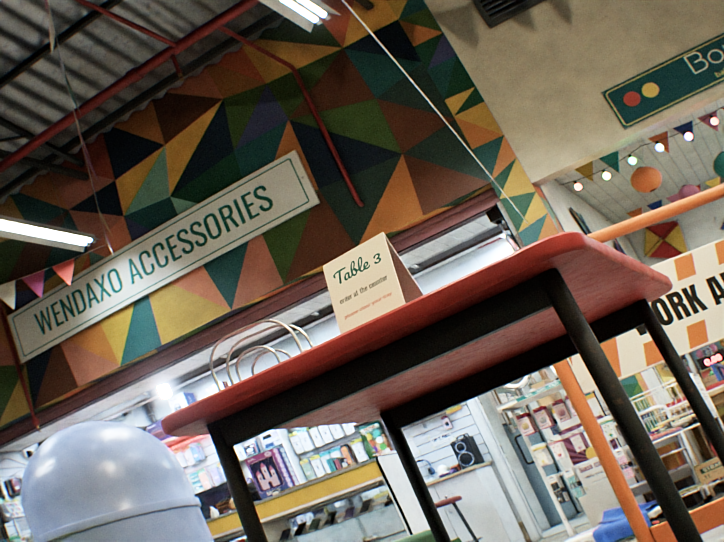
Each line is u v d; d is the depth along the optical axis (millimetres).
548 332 1417
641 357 1875
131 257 6741
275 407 1162
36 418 6941
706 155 7189
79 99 6692
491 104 5692
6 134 6775
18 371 7085
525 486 8977
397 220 5865
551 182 6235
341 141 6123
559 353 1490
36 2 5723
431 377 1439
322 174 6151
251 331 6761
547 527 8811
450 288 1015
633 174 6319
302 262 6124
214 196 6482
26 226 6077
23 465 7936
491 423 9231
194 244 6500
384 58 6070
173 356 6628
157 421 9079
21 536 7218
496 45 5729
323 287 6166
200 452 8976
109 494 2206
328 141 6102
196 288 6472
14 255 7351
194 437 9107
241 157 6460
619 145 5382
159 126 6837
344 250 6000
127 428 2402
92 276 6890
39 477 2248
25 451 8001
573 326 991
